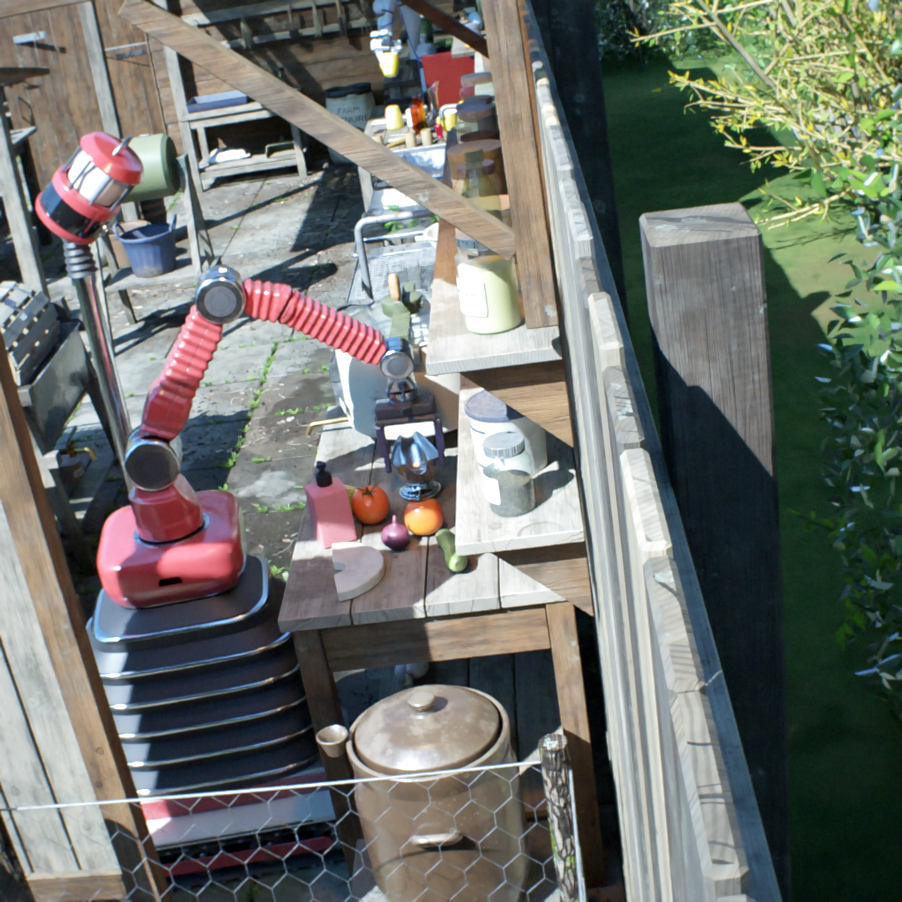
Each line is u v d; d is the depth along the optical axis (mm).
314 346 6763
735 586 1245
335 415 3821
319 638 2908
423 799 2559
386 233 5090
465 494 2365
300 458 5601
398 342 3137
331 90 10162
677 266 1125
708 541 1226
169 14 1849
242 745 3283
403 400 3140
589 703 3846
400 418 3203
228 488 5441
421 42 7972
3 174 6555
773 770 1328
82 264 3100
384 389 3413
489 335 2155
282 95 1877
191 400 3087
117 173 2959
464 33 3475
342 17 10005
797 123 6424
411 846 2601
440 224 2760
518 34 1834
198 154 10489
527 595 2849
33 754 2347
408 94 7947
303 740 3356
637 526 733
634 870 1876
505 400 2153
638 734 1102
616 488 937
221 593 3209
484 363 2086
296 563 3092
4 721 2320
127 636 3157
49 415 4867
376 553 3029
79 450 4901
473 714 2635
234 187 10104
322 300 7405
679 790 580
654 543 712
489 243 1960
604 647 2189
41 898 2458
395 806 2583
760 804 1346
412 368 3127
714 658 971
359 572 2964
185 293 7877
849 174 4380
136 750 3279
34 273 6761
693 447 1190
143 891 2437
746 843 796
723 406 1174
